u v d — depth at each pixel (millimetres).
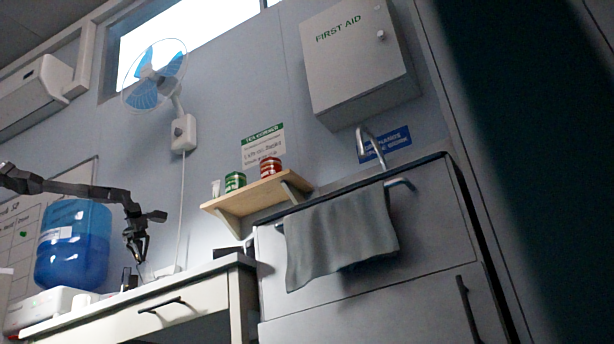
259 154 2089
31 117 3084
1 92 3084
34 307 1841
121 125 2678
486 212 1069
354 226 1141
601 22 1110
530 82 169
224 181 2132
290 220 1225
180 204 2154
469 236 1066
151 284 1401
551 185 153
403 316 1051
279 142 2060
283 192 1865
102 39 3155
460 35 190
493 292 998
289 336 1164
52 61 3040
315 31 1996
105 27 3206
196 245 2066
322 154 1928
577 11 172
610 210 142
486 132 170
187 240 2102
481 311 980
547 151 157
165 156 2393
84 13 3374
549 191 152
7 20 3353
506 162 162
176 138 2307
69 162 2784
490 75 177
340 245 1123
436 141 1707
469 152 1140
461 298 967
